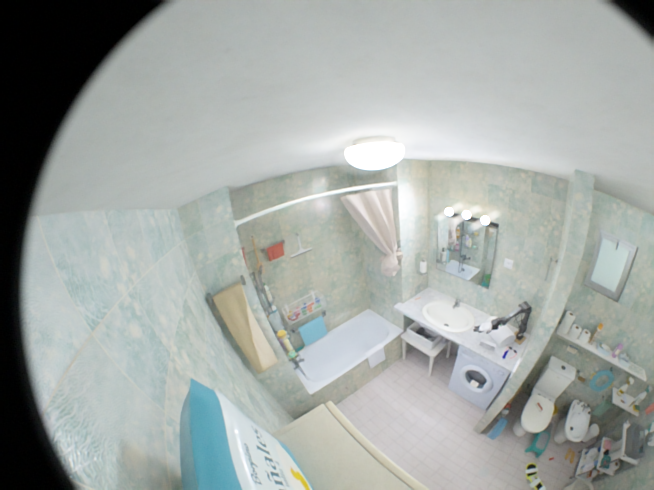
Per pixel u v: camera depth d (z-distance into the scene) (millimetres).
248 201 1382
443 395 2261
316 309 2216
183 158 165
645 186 163
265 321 1292
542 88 91
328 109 237
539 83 84
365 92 188
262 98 127
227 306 977
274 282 1890
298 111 212
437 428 1891
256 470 123
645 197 237
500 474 1230
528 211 1328
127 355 116
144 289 231
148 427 93
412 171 1726
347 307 2736
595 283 1054
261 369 1282
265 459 160
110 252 103
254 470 120
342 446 321
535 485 918
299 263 2027
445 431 1843
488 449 1534
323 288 2362
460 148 776
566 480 823
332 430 353
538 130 240
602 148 156
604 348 992
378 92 191
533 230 1369
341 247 2330
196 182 368
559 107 113
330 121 312
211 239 829
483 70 100
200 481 64
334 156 971
